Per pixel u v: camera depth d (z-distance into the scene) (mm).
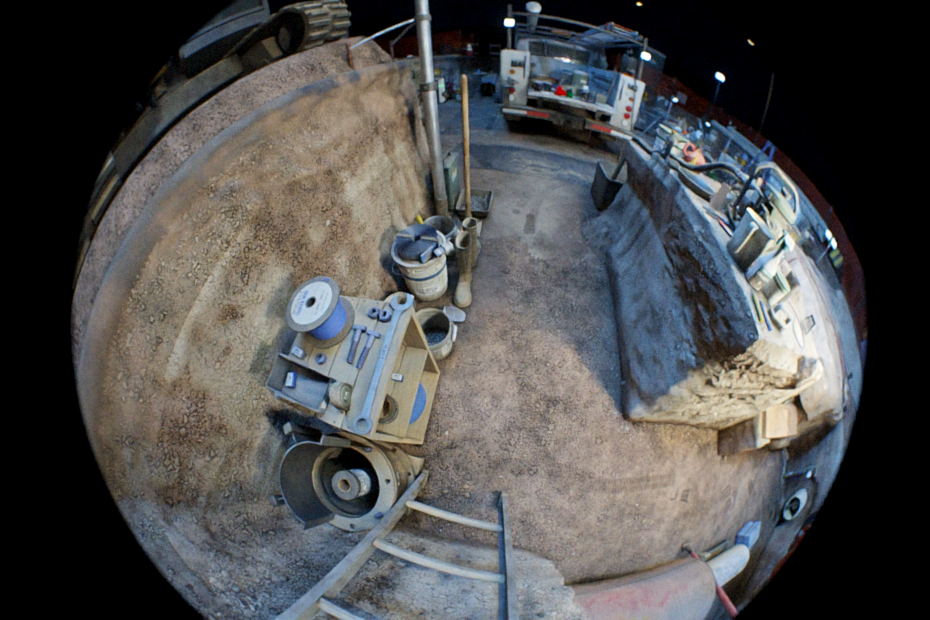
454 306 1558
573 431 1163
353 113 827
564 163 2595
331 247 985
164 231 231
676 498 863
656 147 1111
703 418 917
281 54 522
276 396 587
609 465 1049
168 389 284
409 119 1309
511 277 1664
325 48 519
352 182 1019
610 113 2066
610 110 2002
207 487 337
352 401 591
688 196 726
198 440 364
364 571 473
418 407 1148
